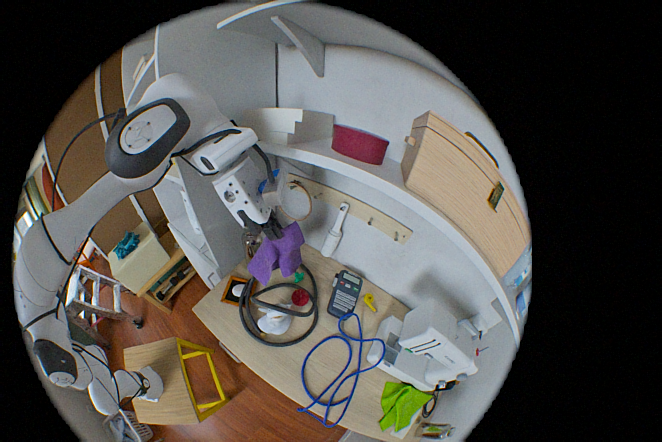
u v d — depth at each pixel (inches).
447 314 8.43
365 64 4.50
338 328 19.38
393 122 8.07
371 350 16.55
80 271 27.16
